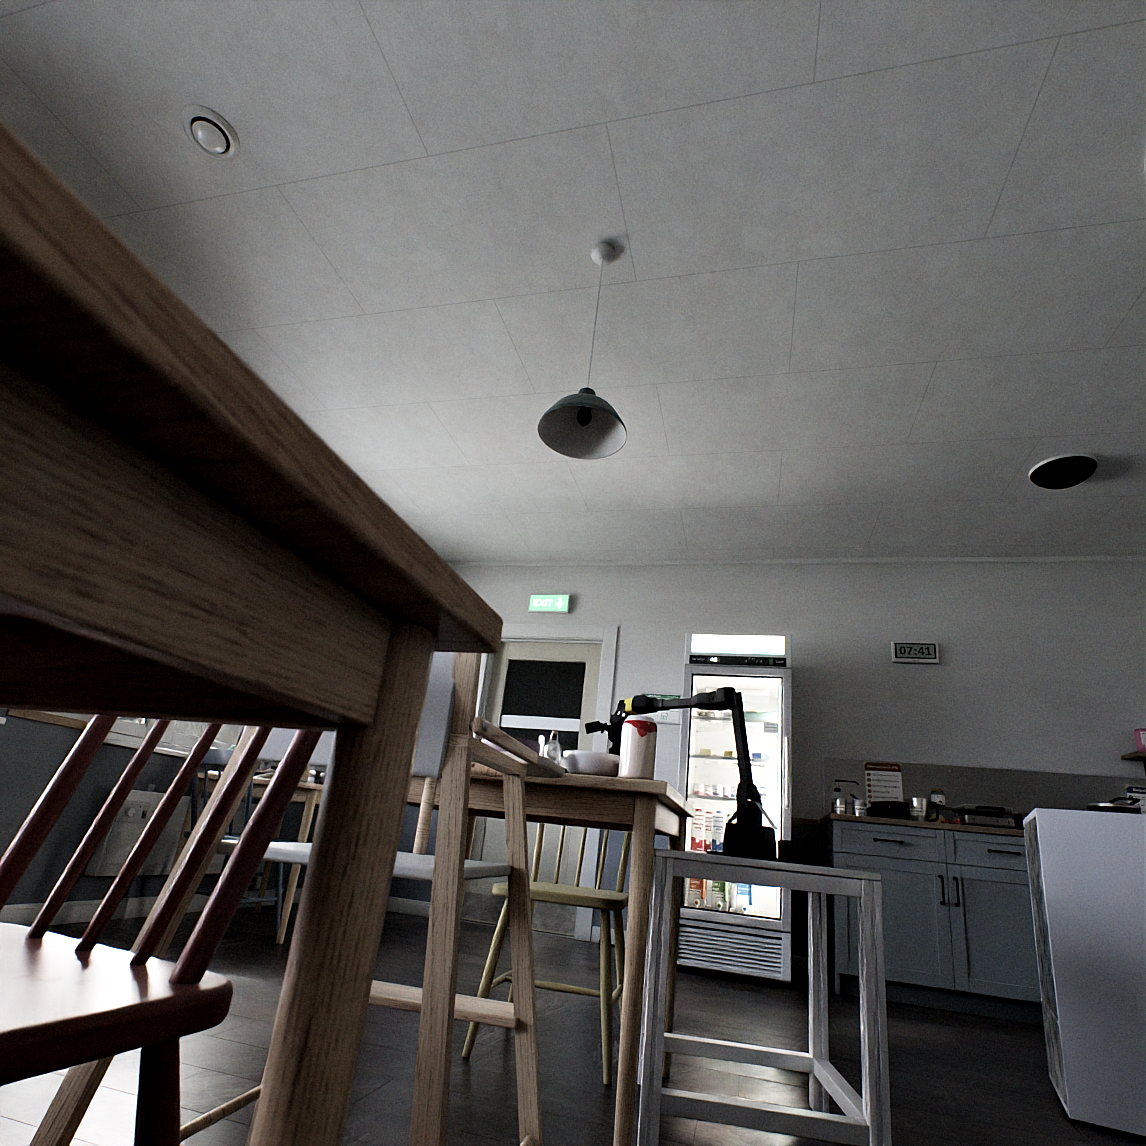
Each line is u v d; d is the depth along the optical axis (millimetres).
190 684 421
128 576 220
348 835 348
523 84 1925
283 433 234
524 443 3680
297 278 2715
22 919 2808
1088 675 4022
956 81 1802
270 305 2877
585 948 3928
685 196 2200
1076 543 4084
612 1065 1882
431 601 350
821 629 4515
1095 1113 1795
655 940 1401
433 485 4242
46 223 155
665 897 1426
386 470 4124
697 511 4202
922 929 3338
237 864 579
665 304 2642
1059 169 1992
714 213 2247
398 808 368
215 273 2736
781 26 1726
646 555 4909
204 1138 1222
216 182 2334
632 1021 1261
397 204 2342
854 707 4296
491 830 4713
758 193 2163
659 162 2100
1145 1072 1774
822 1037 1688
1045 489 3574
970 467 3457
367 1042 1847
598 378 3103
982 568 4384
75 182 2394
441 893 788
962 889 3352
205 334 200
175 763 3555
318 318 2922
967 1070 2232
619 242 2393
